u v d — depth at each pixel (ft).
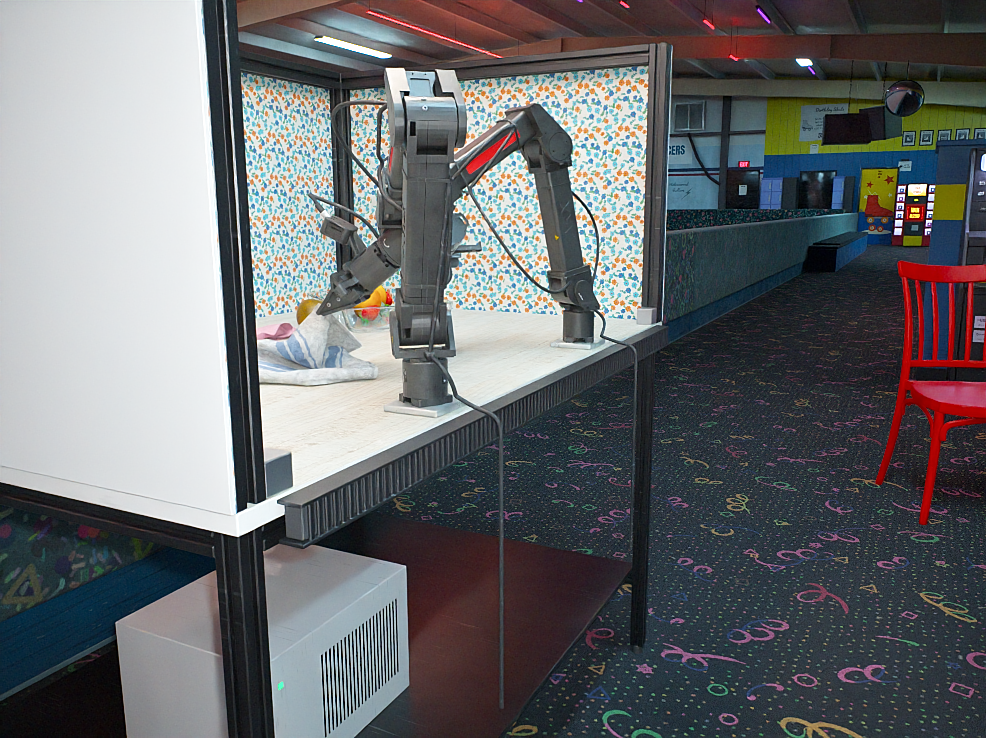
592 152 6.387
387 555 6.975
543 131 4.720
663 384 17.141
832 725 5.872
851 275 43.564
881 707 6.079
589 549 8.908
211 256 2.234
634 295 6.435
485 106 6.726
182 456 2.424
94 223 2.421
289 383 4.122
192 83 2.157
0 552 6.046
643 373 6.387
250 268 2.359
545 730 5.832
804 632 7.153
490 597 6.215
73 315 2.536
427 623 5.832
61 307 2.555
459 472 11.518
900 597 7.782
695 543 9.052
